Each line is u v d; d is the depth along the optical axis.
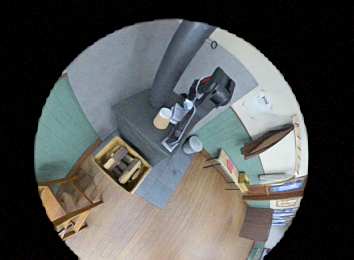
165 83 0.382
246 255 1.703
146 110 0.519
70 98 0.218
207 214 1.289
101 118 0.606
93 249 0.393
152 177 1.078
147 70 0.569
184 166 1.338
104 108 0.553
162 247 0.811
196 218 1.176
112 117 0.748
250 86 0.415
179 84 0.813
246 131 0.789
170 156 0.504
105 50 0.148
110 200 0.773
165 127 0.532
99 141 0.833
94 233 0.517
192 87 0.378
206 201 1.354
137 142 0.640
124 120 0.491
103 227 0.612
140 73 0.546
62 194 0.453
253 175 1.158
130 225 0.774
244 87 0.462
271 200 1.132
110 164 0.592
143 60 0.421
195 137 1.260
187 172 1.340
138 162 0.697
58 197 0.385
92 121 0.523
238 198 1.898
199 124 1.135
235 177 1.218
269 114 0.463
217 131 1.077
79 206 0.548
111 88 0.451
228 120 0.862
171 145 0.483
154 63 0.533
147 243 0.762
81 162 0.684
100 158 0.612
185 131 0.383
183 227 1.042
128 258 0.554
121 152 0.654
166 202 1.058
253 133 0.745
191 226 1.097
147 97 0.557
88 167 0.744
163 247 0.816
